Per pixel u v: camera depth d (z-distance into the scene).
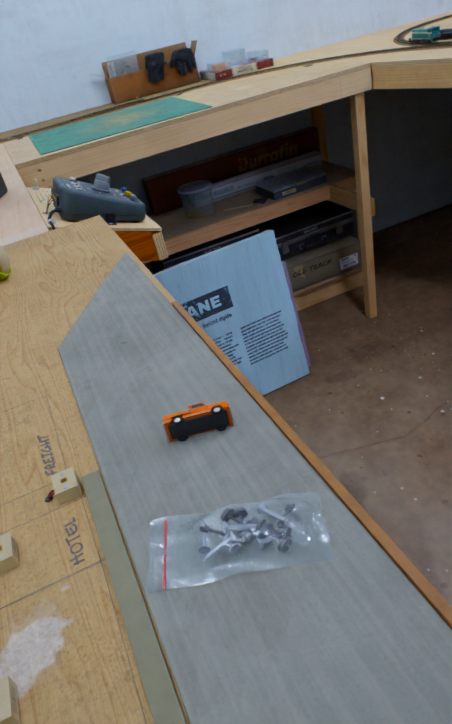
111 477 0.447
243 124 1.871
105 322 0.677
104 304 0.720
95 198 1.112
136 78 2.300
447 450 1.786
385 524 1.600
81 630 0.342
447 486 1.669
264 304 2.092
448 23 2.432
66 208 1.103
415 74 1.843
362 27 2.664
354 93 1.981
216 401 0.503
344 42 2.589
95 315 0.698
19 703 0.312
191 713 0.288
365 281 2.438
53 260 0.901
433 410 1.951
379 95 2.884
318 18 2.563
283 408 2.118
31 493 0.453
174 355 0.583
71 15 2.179
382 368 2.205
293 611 0.323
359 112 2.043
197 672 0.305
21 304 0.778
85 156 1.719
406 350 2.273
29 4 2.111
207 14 2.370
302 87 1.895
